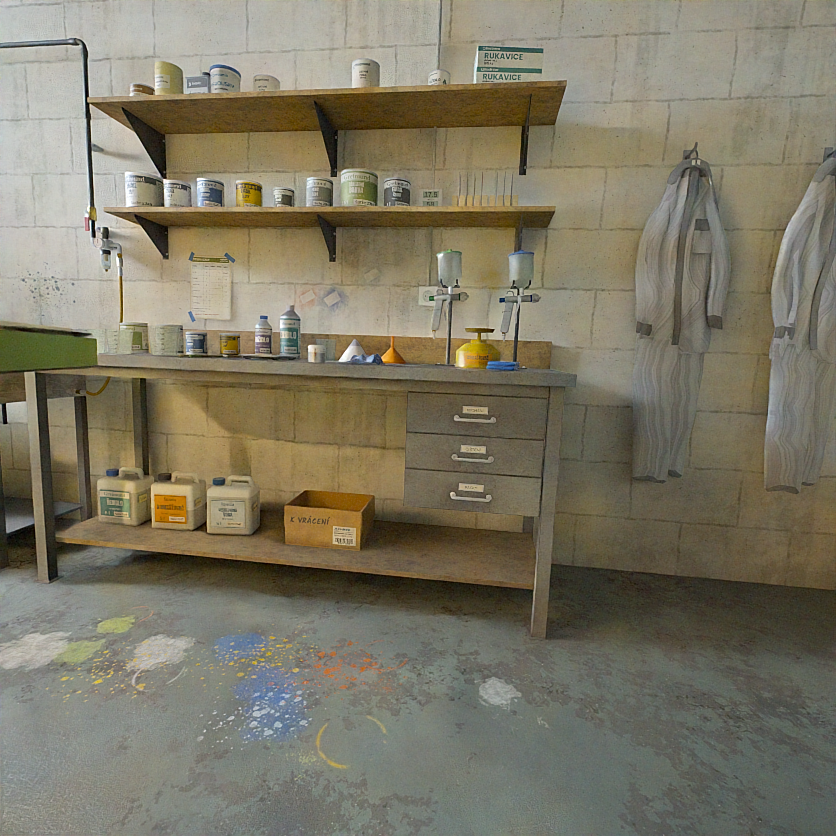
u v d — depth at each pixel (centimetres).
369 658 150.1
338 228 219.3
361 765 111.2
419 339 217.6
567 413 215.4
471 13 200.6
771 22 186.4
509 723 125.7
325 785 105.7
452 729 122.9
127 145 228.2
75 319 243.2
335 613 175.1
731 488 209.7
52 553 190.4
